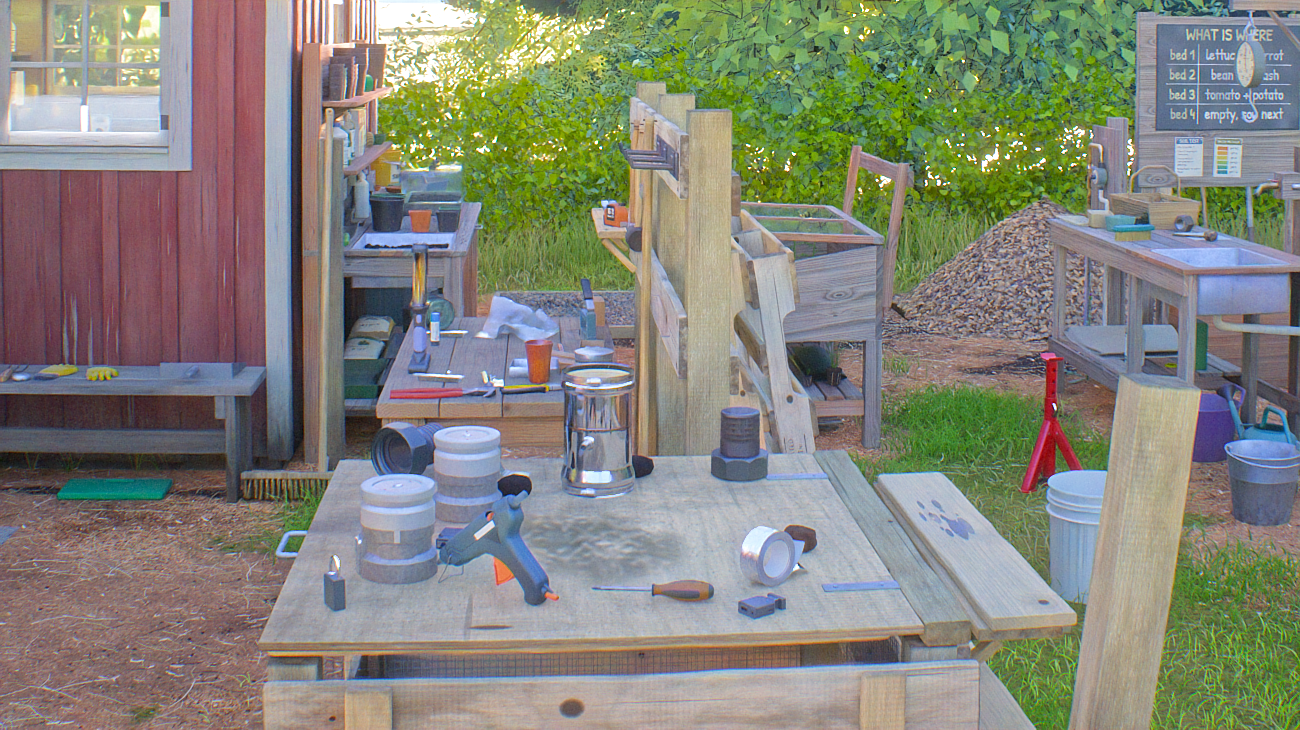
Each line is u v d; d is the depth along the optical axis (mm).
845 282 6843
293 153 6601
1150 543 2190
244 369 6161
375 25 9849
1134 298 6886
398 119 13042
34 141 6252
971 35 14732
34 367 6062
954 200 14176
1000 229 10160
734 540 2740
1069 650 4508
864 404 6870
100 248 6260
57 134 6264
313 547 2650
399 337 7764
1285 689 4145
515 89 13706
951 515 3004
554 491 3022
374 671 3126
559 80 20501
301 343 6830
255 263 6338
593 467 2987
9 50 6241
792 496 3008
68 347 6245
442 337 4796
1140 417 2187
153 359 6288
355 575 2517
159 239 6289
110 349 6250
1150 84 8391
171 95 6274
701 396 3393
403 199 7136
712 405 3396
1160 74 8391
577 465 2996
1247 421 6955
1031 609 2496
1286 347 8020
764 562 2624
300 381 6790
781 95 13722
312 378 6466
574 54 19205
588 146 14691
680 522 2839
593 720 2203
